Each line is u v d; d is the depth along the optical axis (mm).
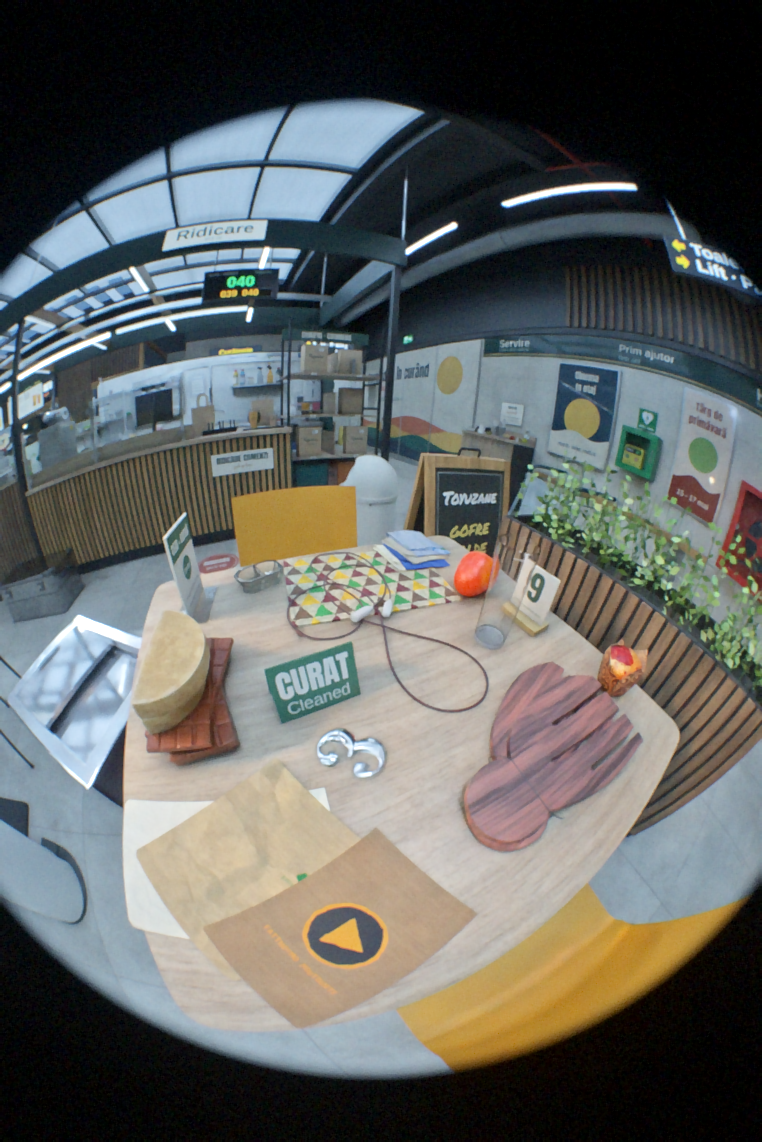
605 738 254
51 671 533
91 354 2064
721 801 433
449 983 77
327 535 957
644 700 314
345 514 940
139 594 1667
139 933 233
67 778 585
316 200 1483
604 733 260
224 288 1255
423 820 220
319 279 4185
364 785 250
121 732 473
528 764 243
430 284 3599
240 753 263
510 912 131
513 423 3371
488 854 185
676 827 484
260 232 989
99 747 418
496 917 130
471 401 3907
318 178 986
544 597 431
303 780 248
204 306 4234
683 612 643
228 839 183
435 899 152
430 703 337
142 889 110
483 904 143
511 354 2960
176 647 262
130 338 2309
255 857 174
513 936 108
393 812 227
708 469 1300
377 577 563
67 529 1586
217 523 2283
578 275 1502
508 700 326
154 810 184
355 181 1053
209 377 3298
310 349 2061
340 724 308
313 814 218
